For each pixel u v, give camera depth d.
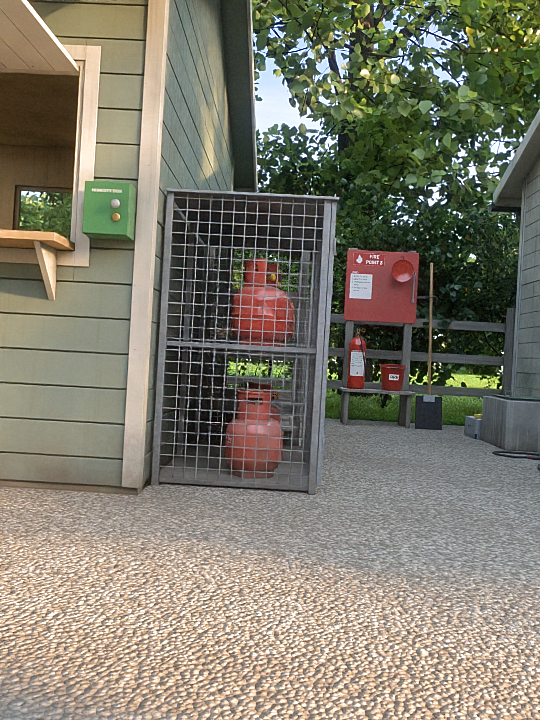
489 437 5.302
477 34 8.151
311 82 7.918
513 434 4.935
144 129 2.715
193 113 3.632
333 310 7.670
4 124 5.492
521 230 6.628
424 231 7.978
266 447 3.061
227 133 5.439
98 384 2.733
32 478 2.740
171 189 2.922
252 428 3.057
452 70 8.503
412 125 8.420
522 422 4.933
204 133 4.100
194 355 4.237
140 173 2.716
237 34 4.769
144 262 2.718
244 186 6.496
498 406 5.123
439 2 7.516
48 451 2.737
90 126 2.720
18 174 6.054
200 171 4.033
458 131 9.009
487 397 5.415
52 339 2.733
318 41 7.672
